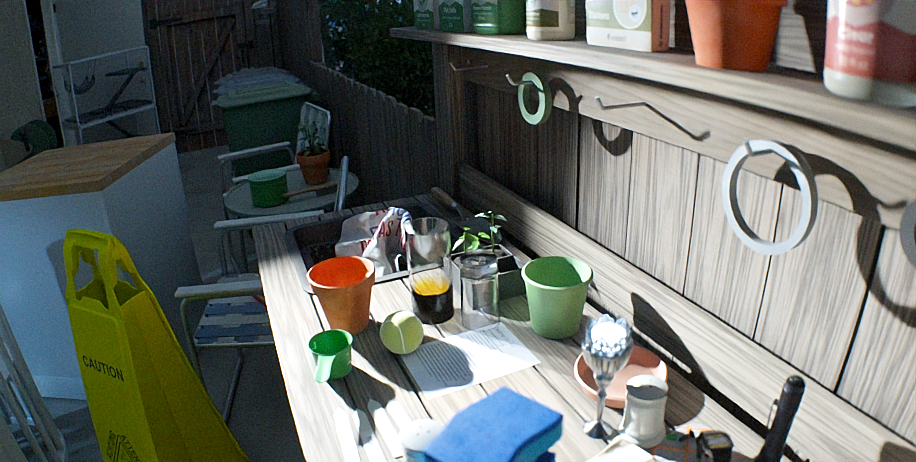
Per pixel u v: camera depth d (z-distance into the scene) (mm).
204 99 5413
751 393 646
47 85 4939
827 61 376
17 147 2975
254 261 3115
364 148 2683
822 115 366
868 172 456
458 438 414
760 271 683
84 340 1119
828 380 592
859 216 529
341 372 776
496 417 433
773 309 671
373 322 920
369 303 891
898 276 488
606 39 670
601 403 641
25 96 3396
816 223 588
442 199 1357
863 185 464
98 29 4462
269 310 961
